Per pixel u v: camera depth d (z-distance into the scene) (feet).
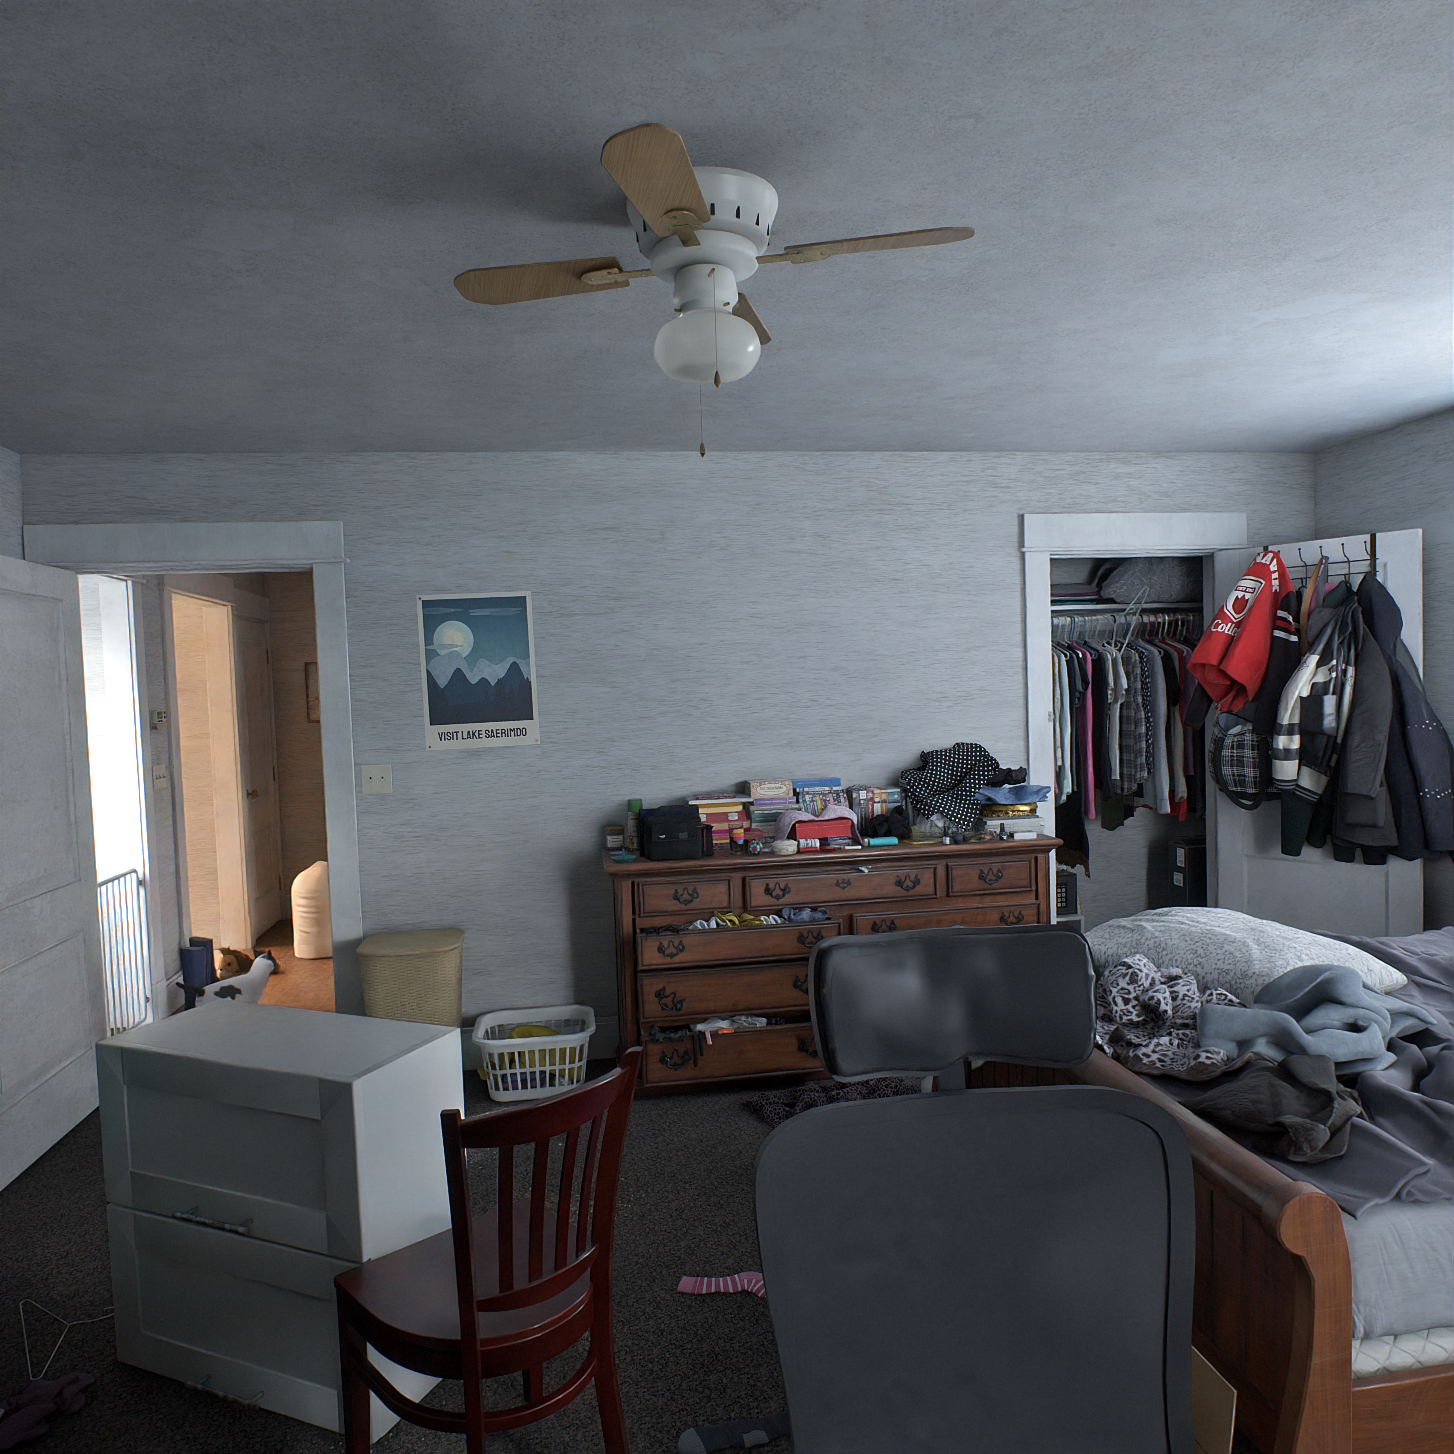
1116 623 16.349
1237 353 10.588
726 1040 12.760
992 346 10.120
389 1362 7.237
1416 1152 5.905
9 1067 11.198
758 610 14.526
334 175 6.334
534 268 6.954
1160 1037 7.797
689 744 14.458
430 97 5.537
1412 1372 5.648
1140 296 8.877
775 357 10.245
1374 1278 5.755
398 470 13.722
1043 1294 3.786
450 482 13.828
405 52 5.135
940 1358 3.725
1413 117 6.051
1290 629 14.042
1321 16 5.075
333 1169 7.064
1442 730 13.089
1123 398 12.224
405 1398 6.078
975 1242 3.805
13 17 4.743
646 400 11.640
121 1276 7.973
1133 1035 8.199
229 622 21.055
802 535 14.576
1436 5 5.007
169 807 17.526
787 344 9.859
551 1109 5.726
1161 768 15.981
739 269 6.915
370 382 10.595
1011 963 3.936
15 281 7.722
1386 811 13.184
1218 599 15.405
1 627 11.407
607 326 9.194
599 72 5.366
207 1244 7.583
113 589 16.103
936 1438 3.678
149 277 7.753
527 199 6.744
